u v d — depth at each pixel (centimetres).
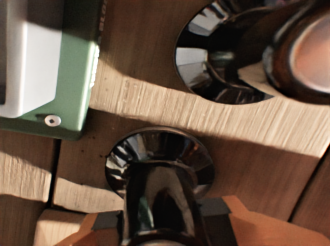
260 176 15.3
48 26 10.7
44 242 16.4
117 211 11.1
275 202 15.7
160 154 13.3
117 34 13.4
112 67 14.0
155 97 14.3
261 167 15.1
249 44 7.3
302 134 14.2
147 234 8.3
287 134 14.3
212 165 14.1
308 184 15.4
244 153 14.9
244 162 15.1
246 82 8.4
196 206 10.5
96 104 14.8
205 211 9.7
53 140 15.9
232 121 14.3
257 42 6.8
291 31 5.9
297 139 14.3
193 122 14.6
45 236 16.2
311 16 5.9
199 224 9.3
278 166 14.9
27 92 10.2
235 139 14.7
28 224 18.2
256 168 15.1
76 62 12.9
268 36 6.3
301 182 15.1
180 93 14.1
